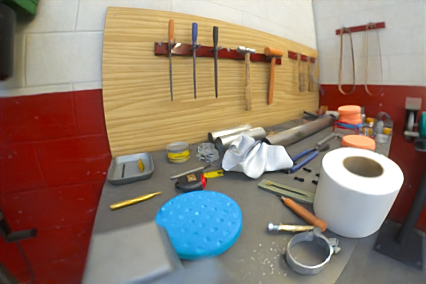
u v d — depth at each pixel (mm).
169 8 576
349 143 533
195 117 681
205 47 672
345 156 263
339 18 1143
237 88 813
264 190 348
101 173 441
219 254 174
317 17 1311
